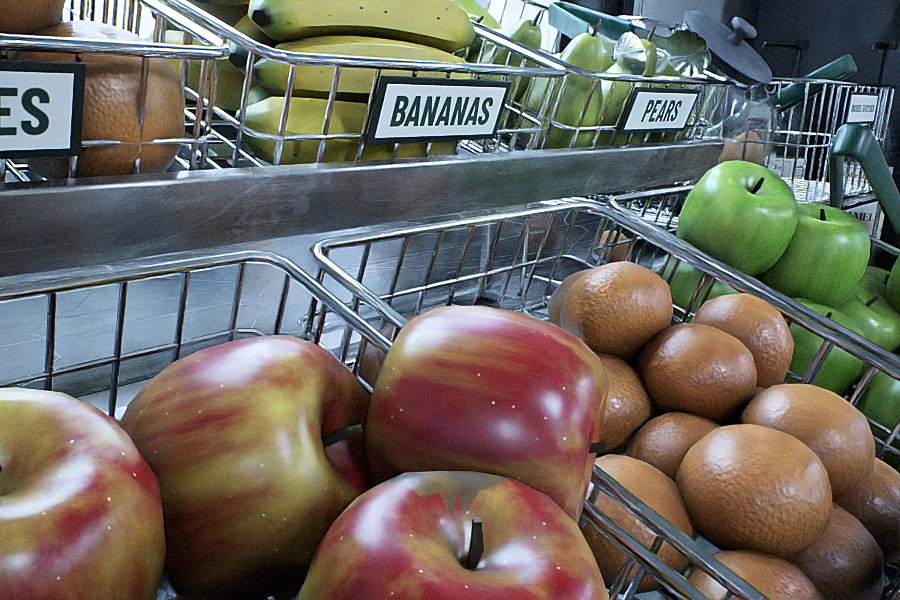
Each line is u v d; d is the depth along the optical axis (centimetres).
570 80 58.1
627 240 61.8
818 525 31.3
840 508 35.7
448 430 21.0
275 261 34.9
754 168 51.9
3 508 15.1
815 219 52.7
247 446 19.7
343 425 23.3
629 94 60.5
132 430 21.0
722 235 50.3
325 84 44.5
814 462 32.2
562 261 116.8
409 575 15.9
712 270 49.1
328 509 20.5
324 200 41.5
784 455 31.9
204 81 34.4
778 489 30.9
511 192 53.6
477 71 46.5
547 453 20.7
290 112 42.8
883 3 125.9
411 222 91.5
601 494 32.5
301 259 80.7
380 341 31.3
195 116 35.1
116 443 17.6
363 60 40.0
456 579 16.1
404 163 44.7
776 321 44.0
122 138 33.0
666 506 32.4
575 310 42.2
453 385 21.2
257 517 19.7
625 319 41.0
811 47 134.2
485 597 15.9
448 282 46.8
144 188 33.6
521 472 20.7
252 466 19.6
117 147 33.1
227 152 76.6
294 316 81.6
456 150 49.1
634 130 63.2
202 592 20.9
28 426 17.4
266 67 44.2
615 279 41.5
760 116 98.1
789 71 137.2
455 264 98.9
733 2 149.4
